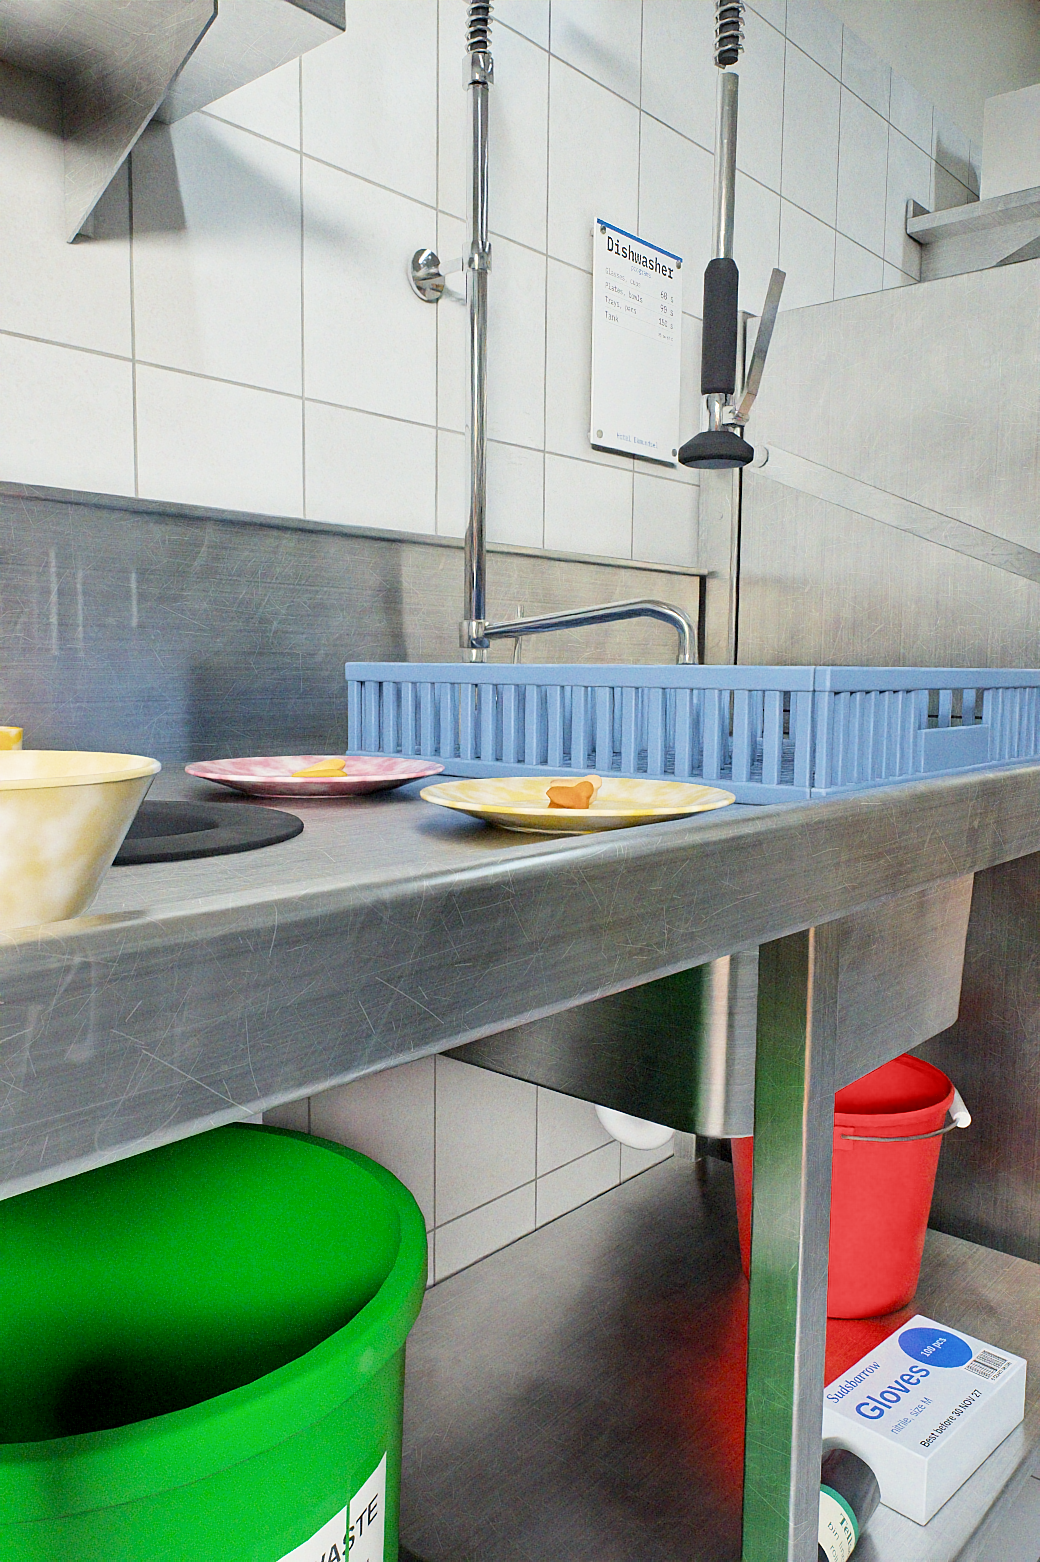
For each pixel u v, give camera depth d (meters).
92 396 1.078
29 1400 0.867
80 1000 0.330
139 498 1.086
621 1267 1.510
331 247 1.269
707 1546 1.032
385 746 1.097
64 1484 0.516
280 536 1.224
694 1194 1.722
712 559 1.818
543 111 1.505
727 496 1.793
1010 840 0.899
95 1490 0.521
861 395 1.651
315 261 1.254
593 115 1.580
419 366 1.377
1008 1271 1.510
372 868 0.568
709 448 1.096
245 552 1.193
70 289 1.055
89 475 1.081
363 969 0.409
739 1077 0.900
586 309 1.598
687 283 1.772
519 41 1.463
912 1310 1.416
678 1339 1.350
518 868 0.470
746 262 1.890
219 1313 0.895
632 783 0.828
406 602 1.364
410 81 1.335
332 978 0.399
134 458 1.113
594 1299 1.433
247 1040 0.374
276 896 0.388
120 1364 0.894
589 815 0.652
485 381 1.320
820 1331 0.778
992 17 2.581
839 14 2.074
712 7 1.769
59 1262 0.873
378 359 1.329
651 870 0.538
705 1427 1.194
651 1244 1.571
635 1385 1.263
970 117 2.531
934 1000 1.154
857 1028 1.024
